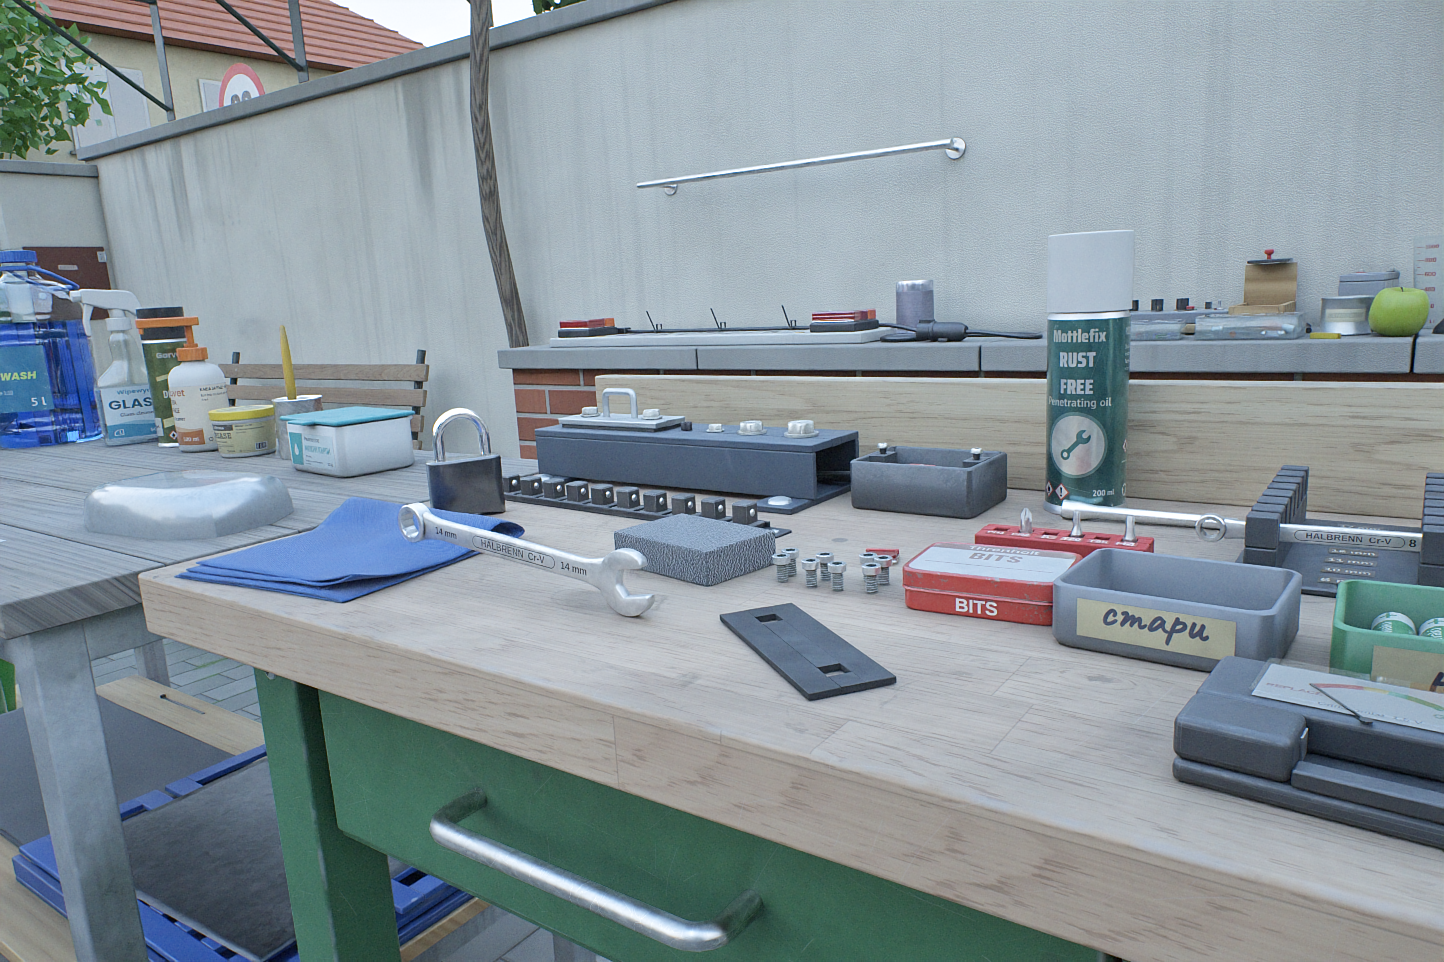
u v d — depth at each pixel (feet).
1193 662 1.249
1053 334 2.043
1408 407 1.879
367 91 10.635
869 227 7.542
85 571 2.587
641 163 8.685
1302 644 1.324
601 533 2.149
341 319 11.717
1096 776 1.009
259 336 12.832
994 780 1.012
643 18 8.373
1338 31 5.624
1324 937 0.815
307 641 1.678
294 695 2.040
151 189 13.702
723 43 7.969
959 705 1.193
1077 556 1.551
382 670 1.560
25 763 5.020
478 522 2.074
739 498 2.430
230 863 3.787
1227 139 6.048
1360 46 5.579
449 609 1.673
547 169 9.344
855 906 1.306
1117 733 1.099
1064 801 0.965
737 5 7.828
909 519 2.126
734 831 1.407
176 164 13.192
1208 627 1.228
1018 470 2.351
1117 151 6.422
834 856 1.101
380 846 1.987
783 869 1.367
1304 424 1.985
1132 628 1.288
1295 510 1.733
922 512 2.151
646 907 1.384
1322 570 1.586
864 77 7.329
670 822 1.481
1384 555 1.651
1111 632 1.307
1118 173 6.444
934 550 1.629
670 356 7.335
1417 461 1.887
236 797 4.302
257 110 11.721
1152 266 6.435
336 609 1.707
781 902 1.381
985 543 1.770
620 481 2.637
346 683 1.631
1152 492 2.182
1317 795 0.908
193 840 3.967
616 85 8.677
